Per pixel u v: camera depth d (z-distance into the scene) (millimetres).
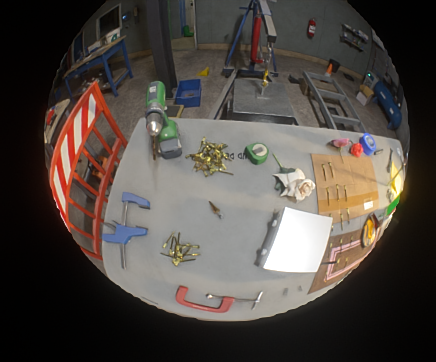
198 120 706
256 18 1397
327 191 486
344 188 493
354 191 478
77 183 860
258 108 1184
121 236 357
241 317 188
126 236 361
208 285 308
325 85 2077
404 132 1331
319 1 1786
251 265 356
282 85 1404
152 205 467
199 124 691
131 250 350
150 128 362
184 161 579
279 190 513
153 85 446
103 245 325
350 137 664
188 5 3731
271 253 331
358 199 452
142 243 377
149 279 289
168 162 573
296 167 567
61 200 310
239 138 648
